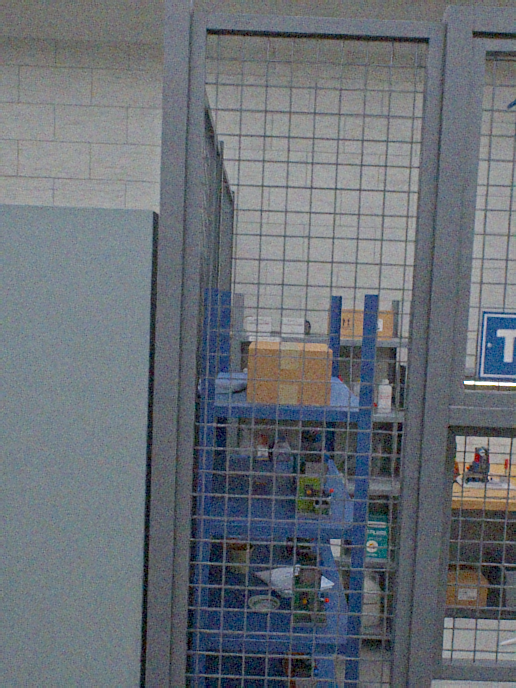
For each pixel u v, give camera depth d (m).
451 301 1.355
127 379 1.390
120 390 1.392
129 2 3.749
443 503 1.443
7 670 1.438
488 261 3.775
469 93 1.333
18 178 3.745
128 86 3.706
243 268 3.780
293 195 3.749
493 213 3.755
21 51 3.693
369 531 3.468
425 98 1.340
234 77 3.702
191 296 1.364
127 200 3.753
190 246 1.356
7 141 3.729
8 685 1.441
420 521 1.389
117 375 1.390
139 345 1.385
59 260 1.372
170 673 1.424
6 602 1.427
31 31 3.762
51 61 3.697
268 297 3.792
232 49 3.690
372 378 1.754
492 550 3.901
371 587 3.529
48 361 1.388
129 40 3.765
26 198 3.753
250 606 1.961
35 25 3.760
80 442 1.400
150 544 1.394
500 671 1.471
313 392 1.813
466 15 1.313
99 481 1.407
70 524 1.414
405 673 1.423
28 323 1.382
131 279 1.375
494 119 3.716
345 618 1.954
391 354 3.801
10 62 3.697
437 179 1.345
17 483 1.407
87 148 3.732
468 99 1.333
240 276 3.784
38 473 1.406
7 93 3.710
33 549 1.418
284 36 1.341
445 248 1.347
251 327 3.395
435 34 1.324
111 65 3.698
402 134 3.723
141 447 1.401
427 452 1.378
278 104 3.712
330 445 2.576
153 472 1.382
